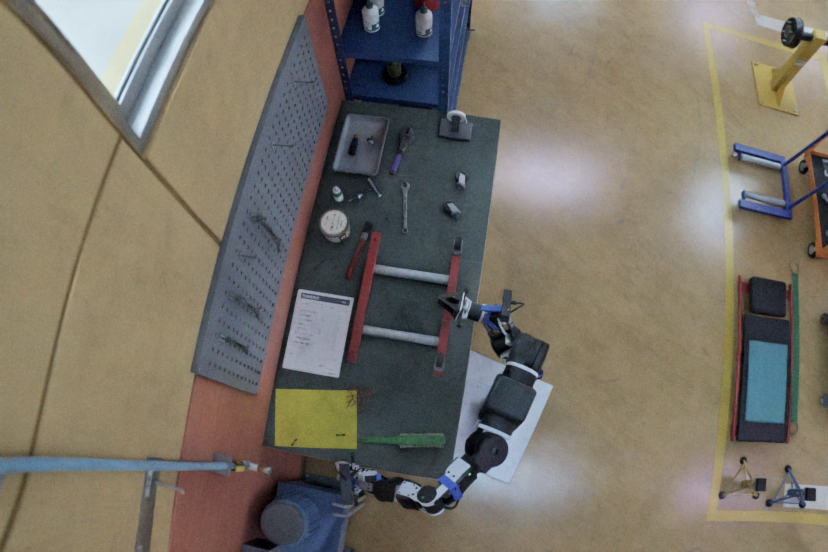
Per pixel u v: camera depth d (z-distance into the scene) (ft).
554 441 8.944
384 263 7.117
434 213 7.315
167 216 3.613
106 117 2.689
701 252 9.918
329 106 7.276
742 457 8.692
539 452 8.894
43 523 2.420
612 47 11.363
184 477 4.250
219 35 3.800
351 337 6.621
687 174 10.414
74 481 2.680
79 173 2.525
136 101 3.207
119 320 3.143
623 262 9.867
